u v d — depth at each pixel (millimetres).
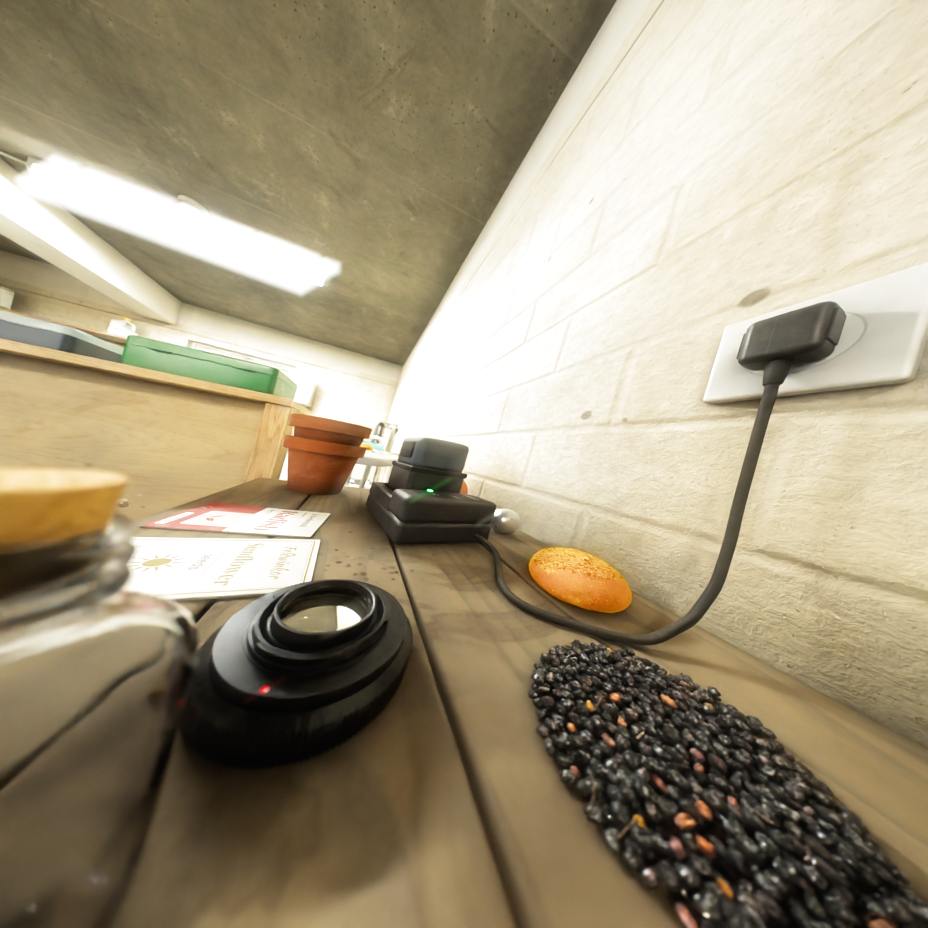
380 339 2464
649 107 367
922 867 68
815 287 173
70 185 1190
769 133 222
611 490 268
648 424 251
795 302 180
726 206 238
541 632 141
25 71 835
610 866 59
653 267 292
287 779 64
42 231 1360
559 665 113
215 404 498
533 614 155
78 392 432
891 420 136
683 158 294
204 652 83
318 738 68
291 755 66
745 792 74
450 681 101
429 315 1897
